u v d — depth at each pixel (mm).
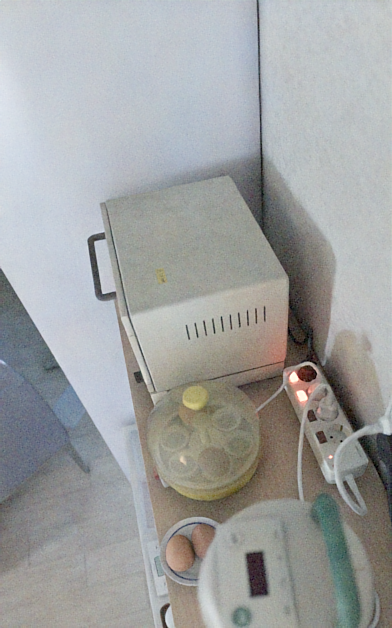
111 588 1964
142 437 766
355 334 647
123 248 690
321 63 528
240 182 868
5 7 592
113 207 761
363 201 519
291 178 724
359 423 728
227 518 673
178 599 611
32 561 2055
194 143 789
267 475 710
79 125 721
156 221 727
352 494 682
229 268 644
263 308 658
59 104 692
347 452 675
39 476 2311
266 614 339
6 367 1735
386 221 483
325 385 646
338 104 515
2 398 1654
